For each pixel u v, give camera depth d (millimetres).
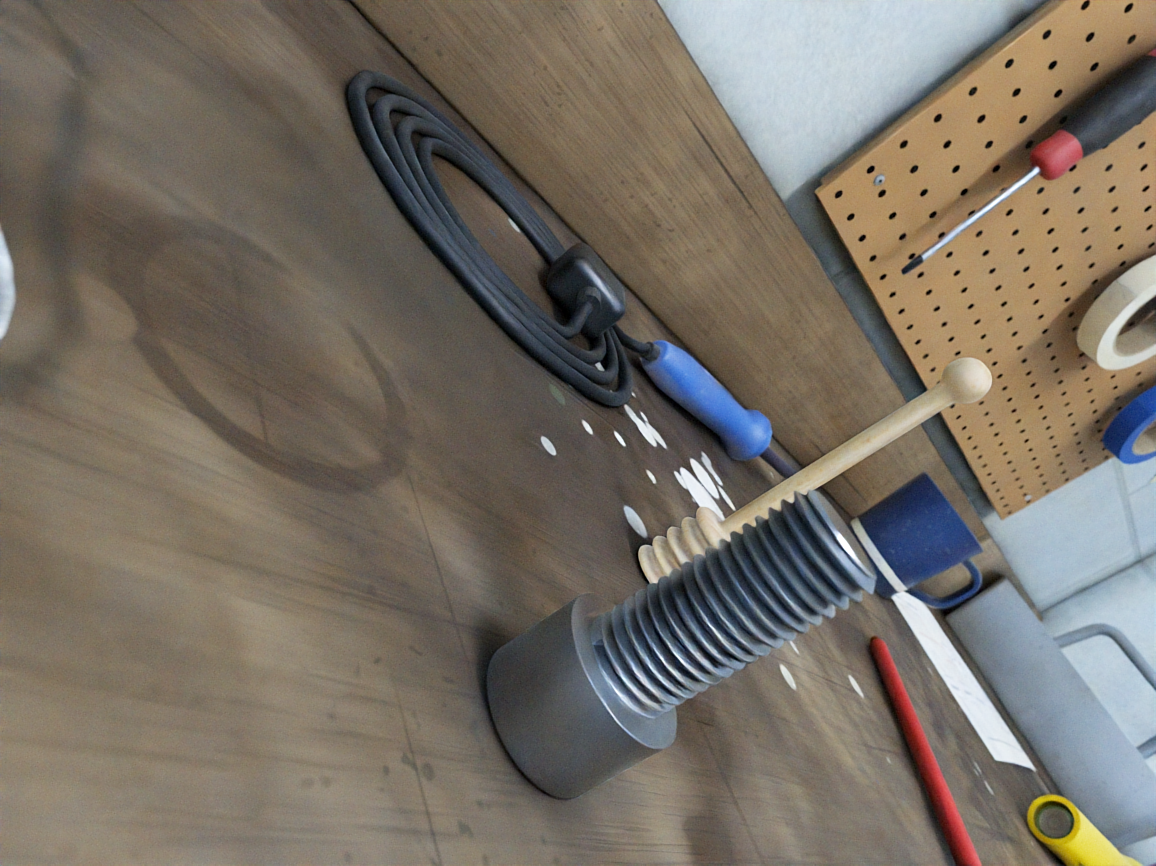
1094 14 481
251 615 102
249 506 114
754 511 222
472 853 109
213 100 186
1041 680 1020
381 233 223
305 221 187
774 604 117
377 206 234
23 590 80
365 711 109
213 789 84
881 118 520
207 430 117
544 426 238
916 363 694
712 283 563
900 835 286
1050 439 865
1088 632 1098
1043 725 1000
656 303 562
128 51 166
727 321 595
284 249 170
